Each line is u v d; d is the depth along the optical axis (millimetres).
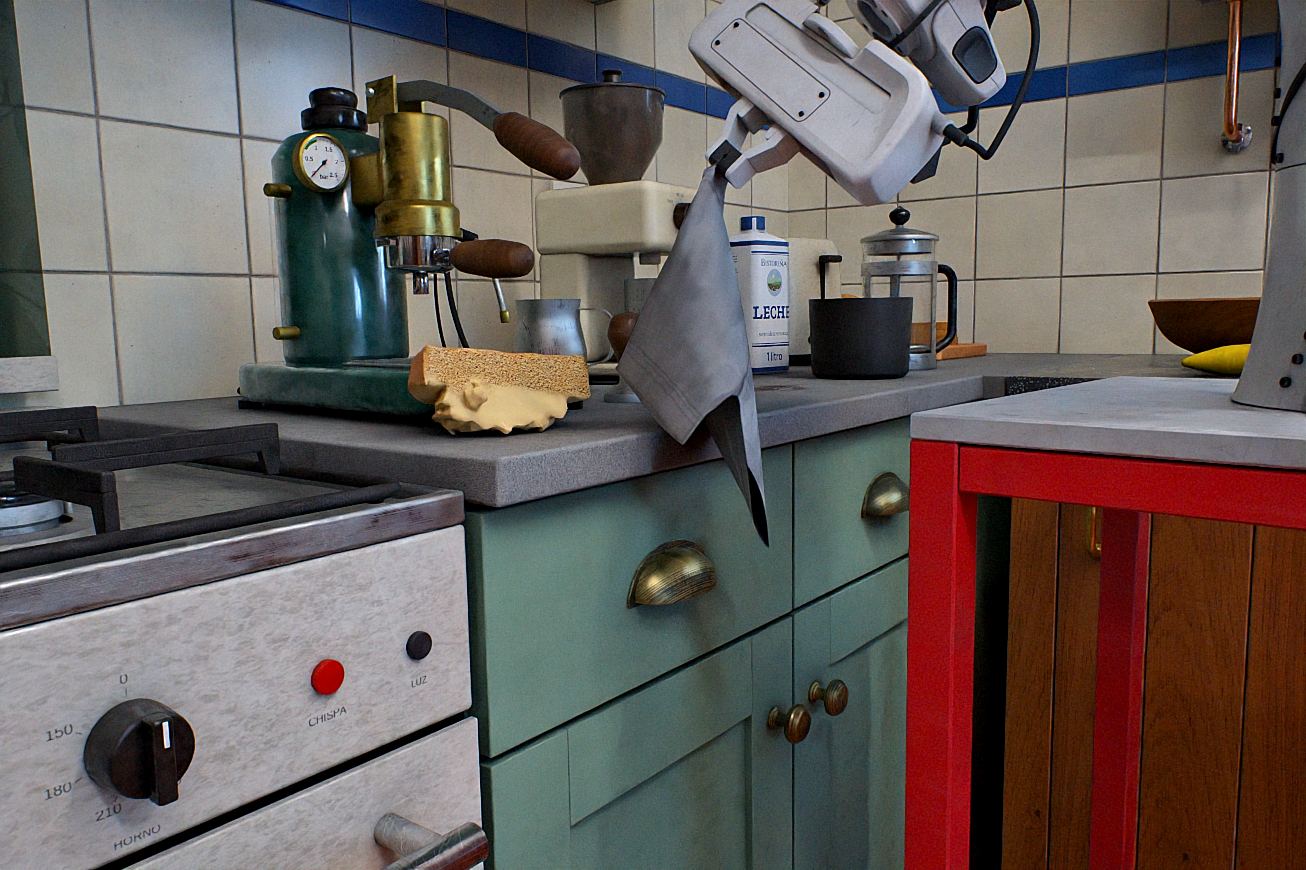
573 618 666
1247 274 1552
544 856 658
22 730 405
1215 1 1528
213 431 612
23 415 762
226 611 472
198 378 1069
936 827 611
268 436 641
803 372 1321
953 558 586
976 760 1338
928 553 596
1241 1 1451
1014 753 1247
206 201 1064
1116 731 875
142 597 443
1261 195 1530
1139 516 845
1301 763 1057
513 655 623
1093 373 1200
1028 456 550
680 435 650
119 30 984
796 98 635
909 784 621
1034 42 566
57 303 954
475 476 588
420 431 718
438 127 836
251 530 485
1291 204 581
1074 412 581
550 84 1465
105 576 427
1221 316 1201
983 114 1771
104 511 446
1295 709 1055
